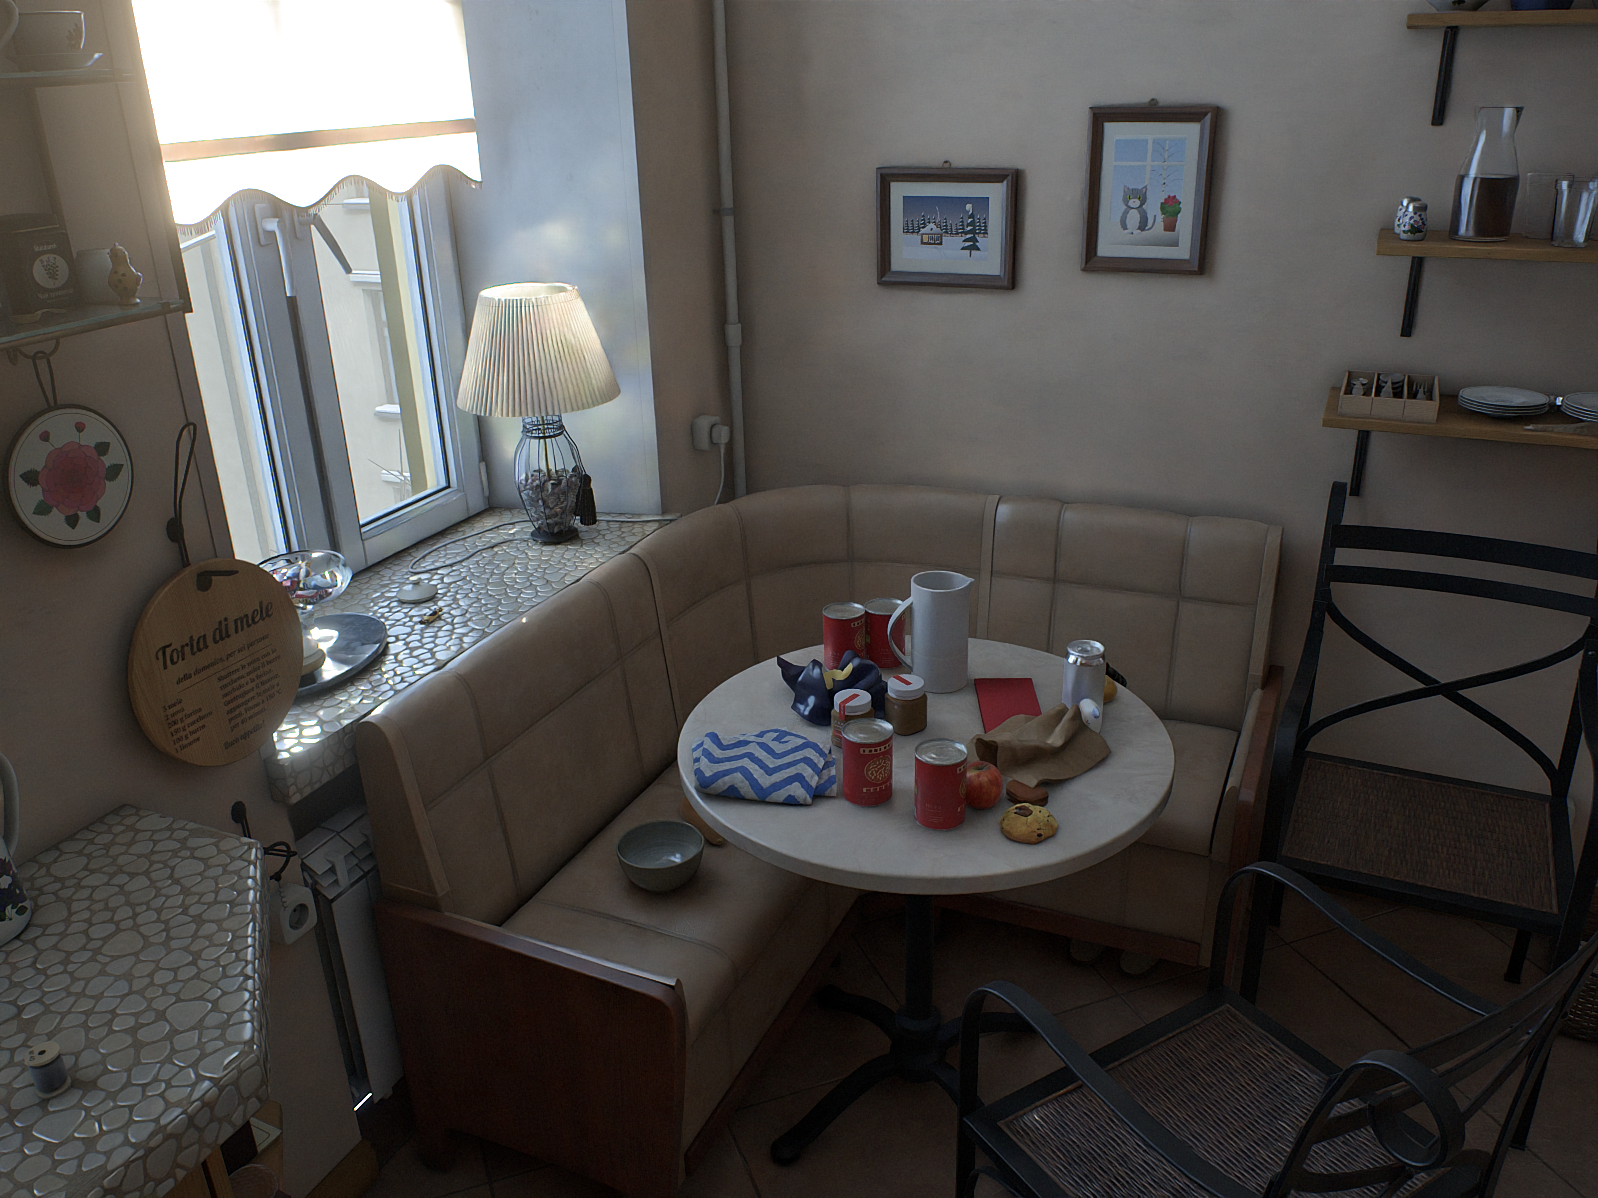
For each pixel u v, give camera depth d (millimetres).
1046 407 2731
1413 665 2611
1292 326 2467
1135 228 2513
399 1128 2296
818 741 2055
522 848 2181
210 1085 1164
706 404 2917
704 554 2688
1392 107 2260
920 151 2639
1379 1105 1075
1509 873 2162
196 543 1678
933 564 2850
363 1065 2124
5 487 1390
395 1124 2305
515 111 2523
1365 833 2291
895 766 1975
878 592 2898
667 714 2591
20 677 1473
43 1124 1120
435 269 2586
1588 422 2134
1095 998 2566
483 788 2082
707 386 2910
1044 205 2577
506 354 2405
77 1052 1206
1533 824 2290
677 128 2633
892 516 2841
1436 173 2270
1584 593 2425
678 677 2636
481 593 2407
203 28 1924
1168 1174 1600
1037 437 2765
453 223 2644
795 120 2724
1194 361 2569
